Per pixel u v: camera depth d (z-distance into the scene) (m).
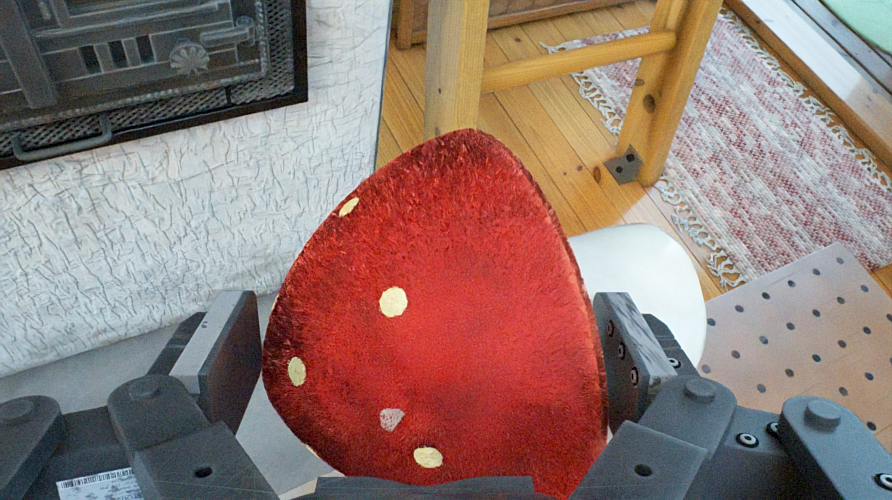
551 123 1.606
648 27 1.860
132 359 1.142
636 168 1.528
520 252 0.136
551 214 0.139
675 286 0.169
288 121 0.921
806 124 1.731
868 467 0.099
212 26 0.687
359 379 0.140
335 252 0.150
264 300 1.238
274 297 1.245
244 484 0.087
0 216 0.828
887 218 1.585
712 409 0.112
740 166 1.609
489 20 1.723
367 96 0.958
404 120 1.543
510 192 0.143
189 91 0.764
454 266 0.137
